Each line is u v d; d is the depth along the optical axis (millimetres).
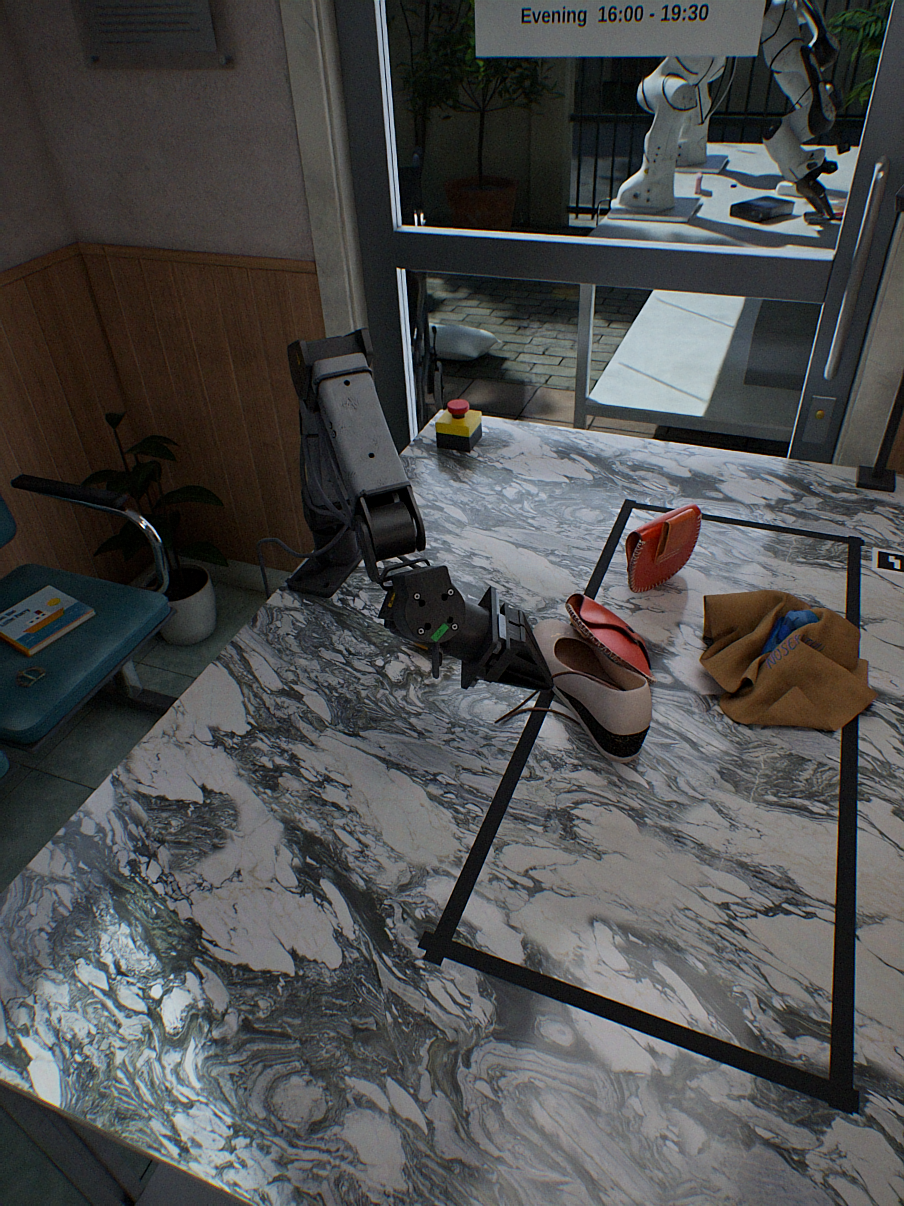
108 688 2160
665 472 1476
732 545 1293
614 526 1347
